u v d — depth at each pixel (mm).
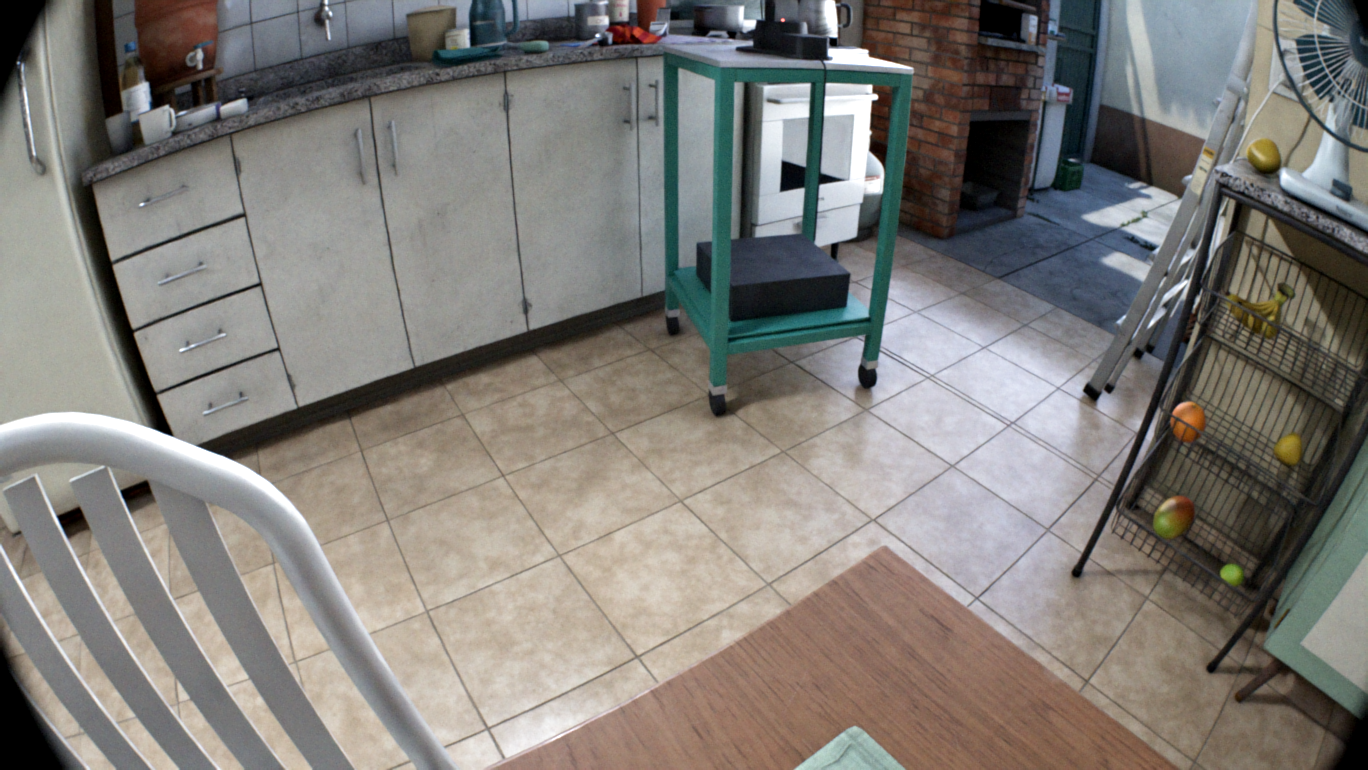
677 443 1629
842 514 1417
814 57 1349
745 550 1329
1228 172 750
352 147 1356
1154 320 1775
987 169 3296
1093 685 981
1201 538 1228
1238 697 863
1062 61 4109
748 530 1378
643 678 1063
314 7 1525
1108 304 2387
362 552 1272
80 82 973
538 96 1585
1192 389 1161
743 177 2146
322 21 1563
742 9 2117
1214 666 933
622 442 1631
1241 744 782
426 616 1146
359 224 1453
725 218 1452
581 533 1362
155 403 1386
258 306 1367
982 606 1176
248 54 1465
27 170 791
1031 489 1465
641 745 223
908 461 1569
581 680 1053
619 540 1349
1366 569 601
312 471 1484
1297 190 667
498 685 1031
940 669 249
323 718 917
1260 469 820
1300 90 769
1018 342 2087
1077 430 1662
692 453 1597
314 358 1518
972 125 3272
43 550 215
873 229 2974
